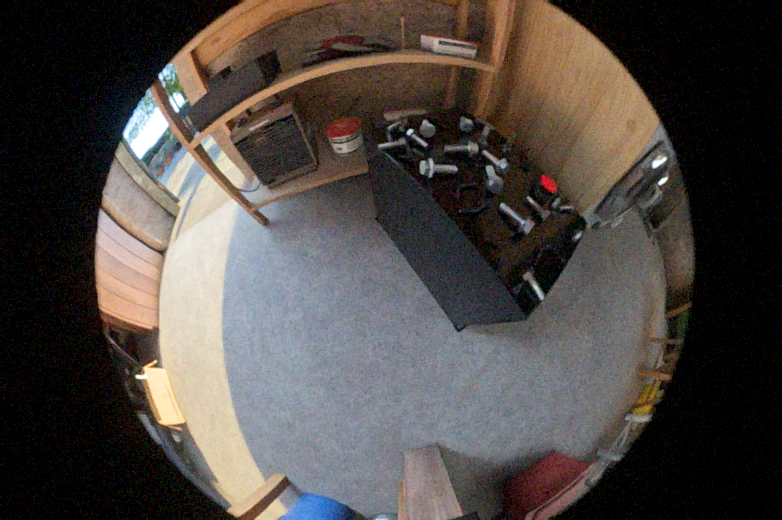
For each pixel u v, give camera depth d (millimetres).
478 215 224
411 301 529
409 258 516
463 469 325
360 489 297
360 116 573
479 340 485
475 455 345
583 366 405
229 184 401
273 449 339
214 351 459
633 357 323
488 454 340
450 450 364
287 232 614
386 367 470
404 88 488
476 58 268
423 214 286
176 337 451
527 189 242
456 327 497
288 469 307
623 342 387
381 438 391
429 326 505
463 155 263
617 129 93
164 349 407
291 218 633
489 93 333
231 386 417
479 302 278
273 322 510
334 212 632
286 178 525
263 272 565
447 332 497
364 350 486
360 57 233
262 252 591
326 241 596
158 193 467
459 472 321
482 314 290
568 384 393
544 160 353
